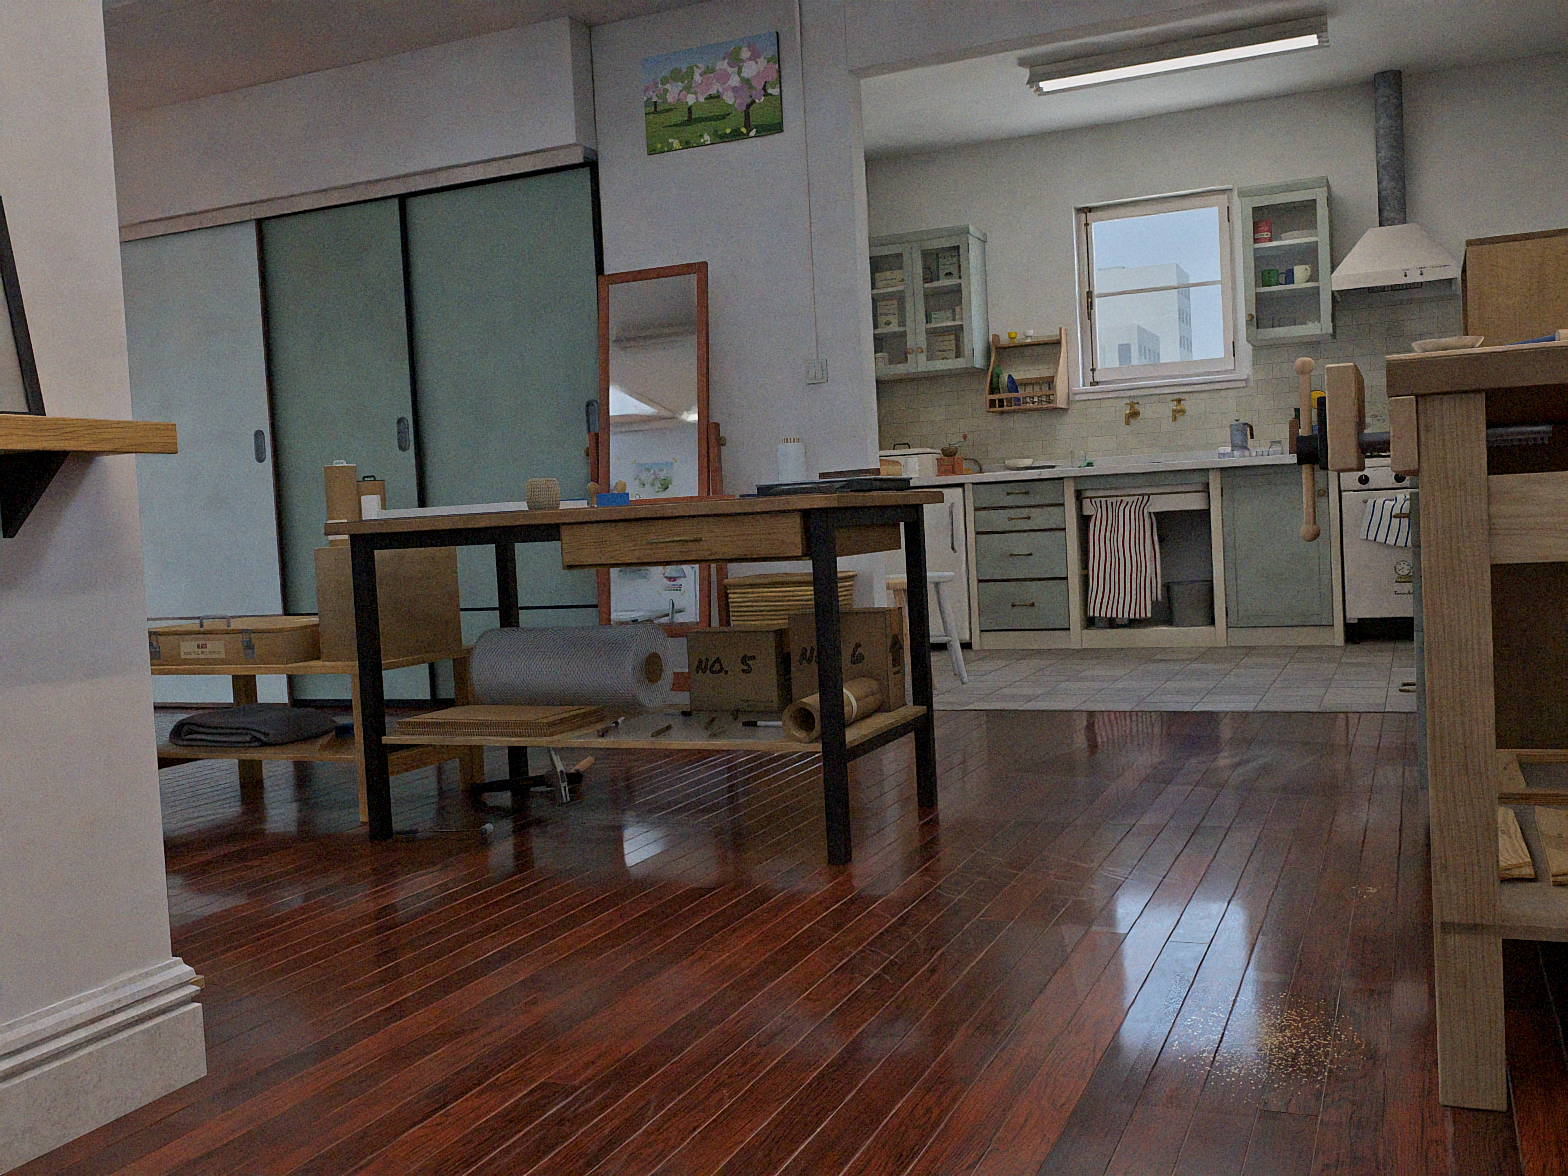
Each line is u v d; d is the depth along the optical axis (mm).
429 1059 1976
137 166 6344
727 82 5323
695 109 5382
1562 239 3400
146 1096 1870
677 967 2326
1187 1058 1838
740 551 2982
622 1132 1705
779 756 4333
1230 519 6718
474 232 5808
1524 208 6660
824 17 5178
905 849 3055
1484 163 6714
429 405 5950
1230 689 5287
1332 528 6537
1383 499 6373
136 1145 1741
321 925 2697
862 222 5247
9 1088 1691
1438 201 6802
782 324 5318
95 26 1875
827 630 2928
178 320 6389
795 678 3466
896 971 2247
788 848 3121
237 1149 1714
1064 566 7045
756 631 3499
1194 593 6879
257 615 6310
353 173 5875
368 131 5832
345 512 3754
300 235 6125
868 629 3388
